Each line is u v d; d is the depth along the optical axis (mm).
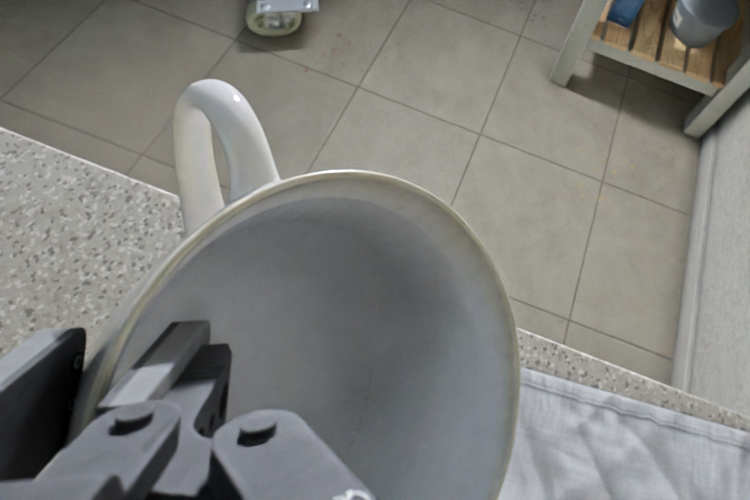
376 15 1533
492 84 1491
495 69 1519
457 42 1542
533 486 313
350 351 193
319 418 182
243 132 140
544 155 1408
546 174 1381
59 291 317
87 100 1243
